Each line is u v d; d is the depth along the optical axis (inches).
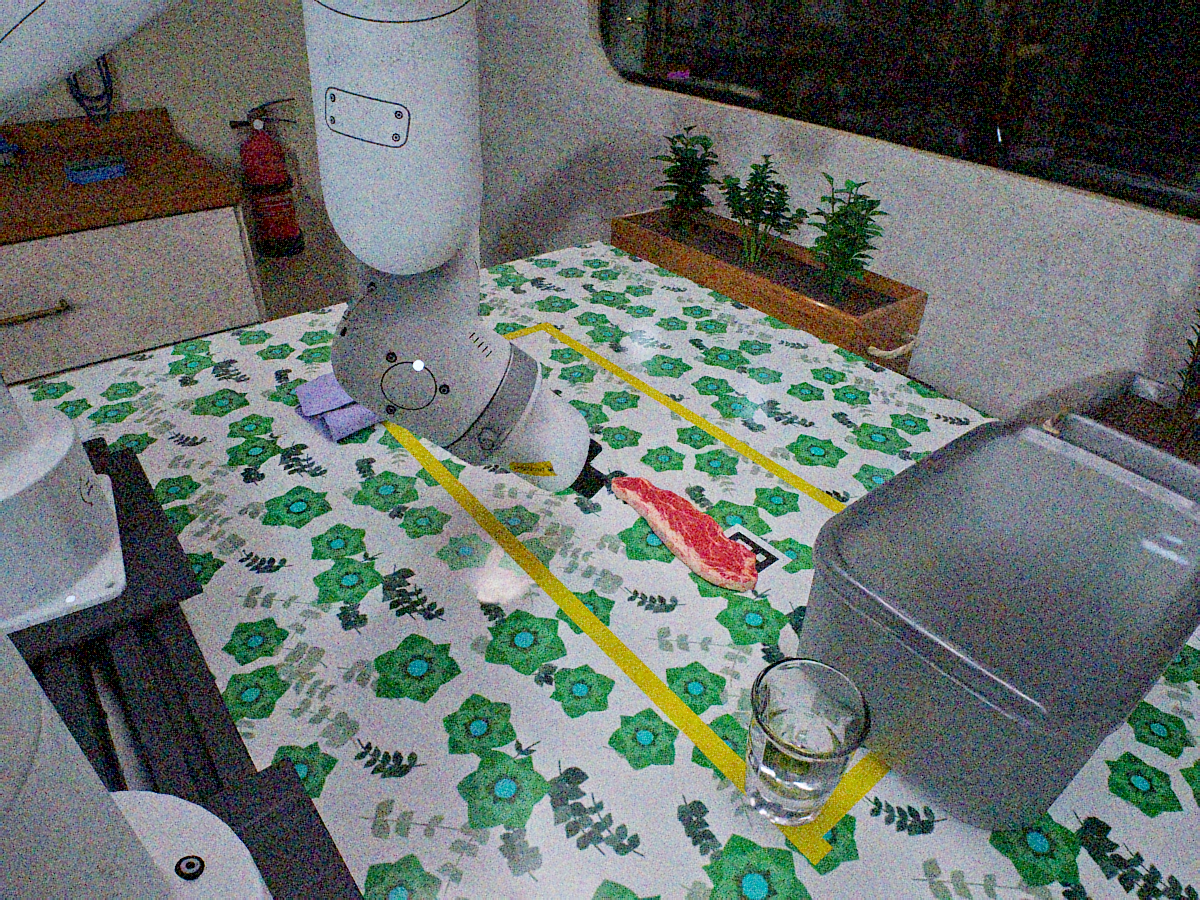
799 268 45.66
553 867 13.62
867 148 44.05
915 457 25.10
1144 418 32.15
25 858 5.54
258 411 26.15
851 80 104.63
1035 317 39.65
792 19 115.21
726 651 17.98
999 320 41.27
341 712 16.20
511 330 32.10
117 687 16.47
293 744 15.51
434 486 22.95
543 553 20.63
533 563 20.28
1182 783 15.29
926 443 25.84
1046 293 38.78
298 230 80.38
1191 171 66.91
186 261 57.69
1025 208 38.17
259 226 77.99
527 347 30.83
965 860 13.91
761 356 30.85
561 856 13.80
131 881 7.01
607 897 13.21
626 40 61.61
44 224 50.44
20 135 64.03
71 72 15.70
